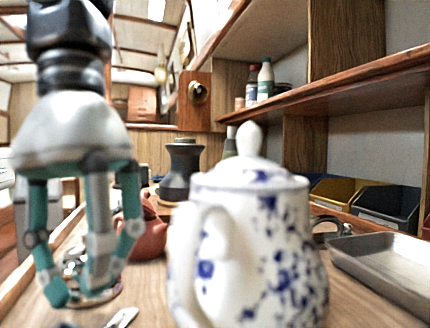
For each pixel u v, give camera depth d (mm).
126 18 1835
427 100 400
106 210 180
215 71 1273
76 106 187
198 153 616
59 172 183
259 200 168
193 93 1155
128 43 2379
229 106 1305
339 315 242
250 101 1050
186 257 128
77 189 1133
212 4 1111
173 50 2299
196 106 1257
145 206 370
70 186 3355
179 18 1782
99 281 191
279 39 1034
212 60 1266
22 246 1904
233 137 864
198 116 1263
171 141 1249
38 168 180
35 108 193
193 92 1155
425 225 396
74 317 229
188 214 132
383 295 268
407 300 233
